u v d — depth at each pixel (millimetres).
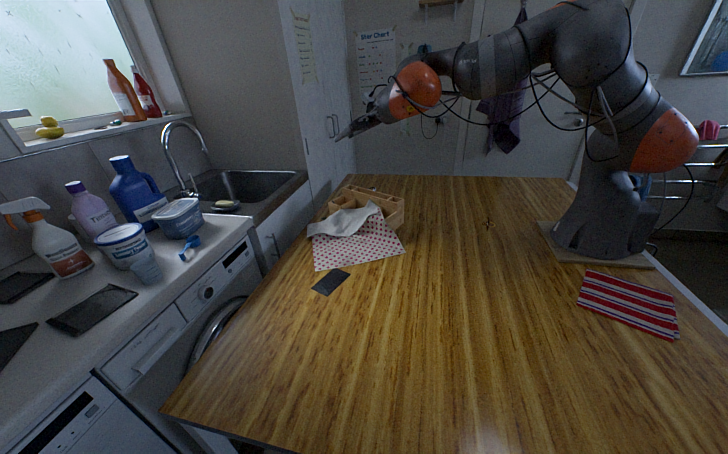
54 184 965
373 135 2326
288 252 1094
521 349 667
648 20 1591
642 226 888
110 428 650
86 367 564
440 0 1652
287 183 1357
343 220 1228
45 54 1033
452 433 528
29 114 729
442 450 506
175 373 815
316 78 1549
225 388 634
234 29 1223
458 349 679
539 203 1304
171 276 773
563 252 954
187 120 1468
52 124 983
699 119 1772
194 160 1530
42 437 527
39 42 1015
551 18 598
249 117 1433
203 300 895
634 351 644
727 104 1703
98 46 1192
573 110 1908
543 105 1933
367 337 727
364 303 831
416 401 582
